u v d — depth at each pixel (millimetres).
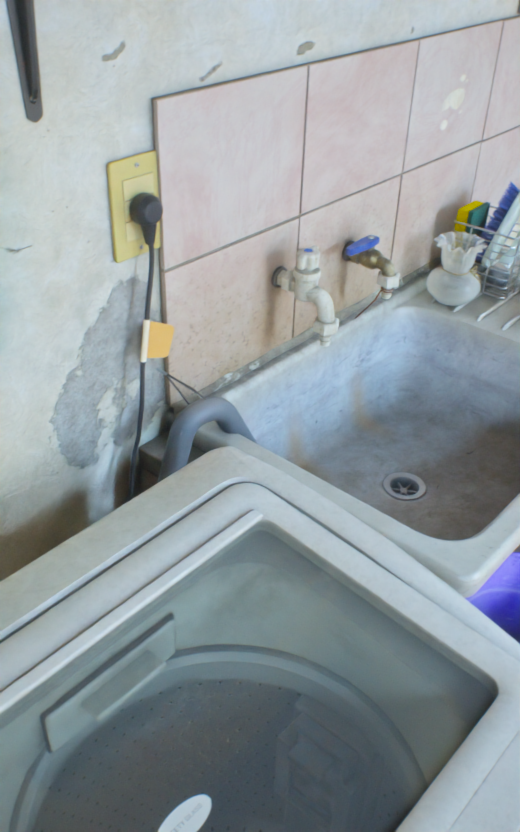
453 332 1408
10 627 685
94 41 801
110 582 727
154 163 915
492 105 1461
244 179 1034
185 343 1078
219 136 969
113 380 1018
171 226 969
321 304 1129
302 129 1082
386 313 1414
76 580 729
